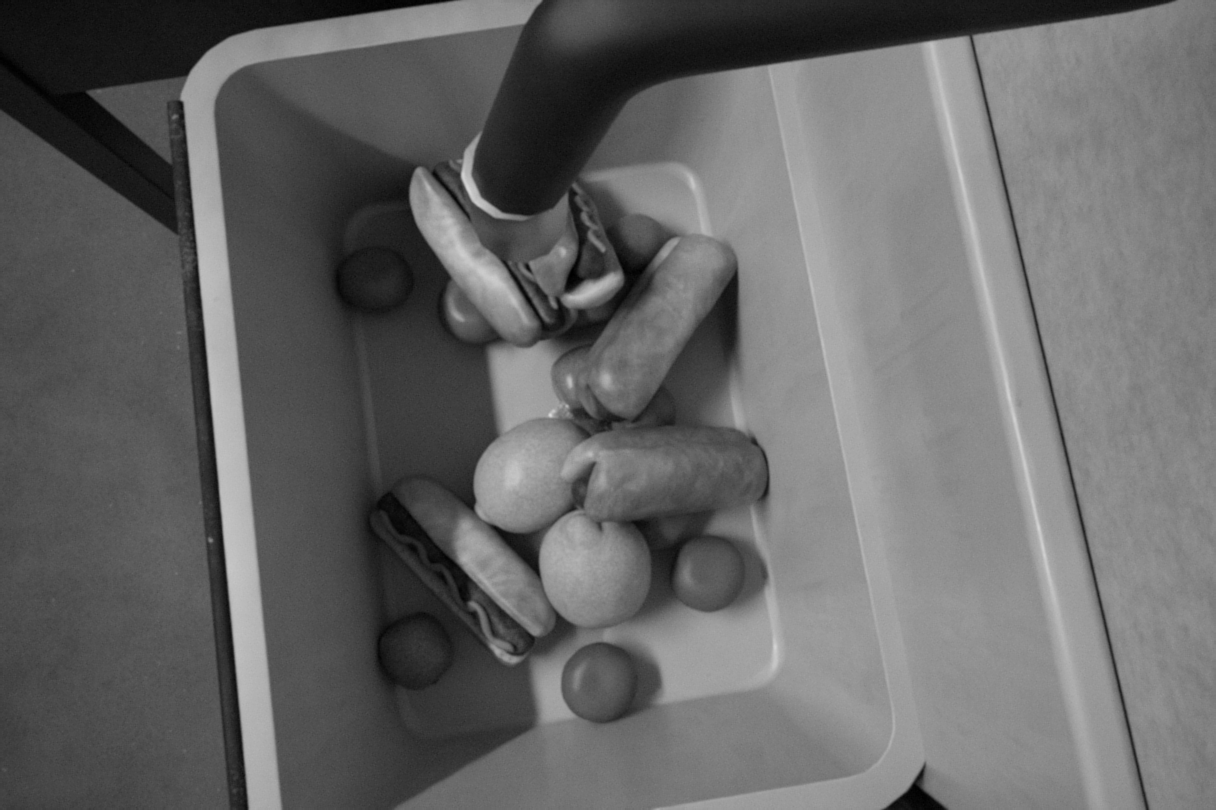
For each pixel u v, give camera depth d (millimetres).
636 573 608
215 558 491
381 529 650
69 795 1237
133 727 1250
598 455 584
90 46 600
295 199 632
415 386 698
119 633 1268
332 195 679
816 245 519
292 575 532
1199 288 244
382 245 714
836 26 146
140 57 621
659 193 720
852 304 485
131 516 1292
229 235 525
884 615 489
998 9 148
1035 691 335
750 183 600
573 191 672
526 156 179
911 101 365
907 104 370
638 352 607
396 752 620
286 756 490
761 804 475
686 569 642
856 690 533
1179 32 237
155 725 1250
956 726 424
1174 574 274
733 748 548
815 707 581
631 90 155
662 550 680
